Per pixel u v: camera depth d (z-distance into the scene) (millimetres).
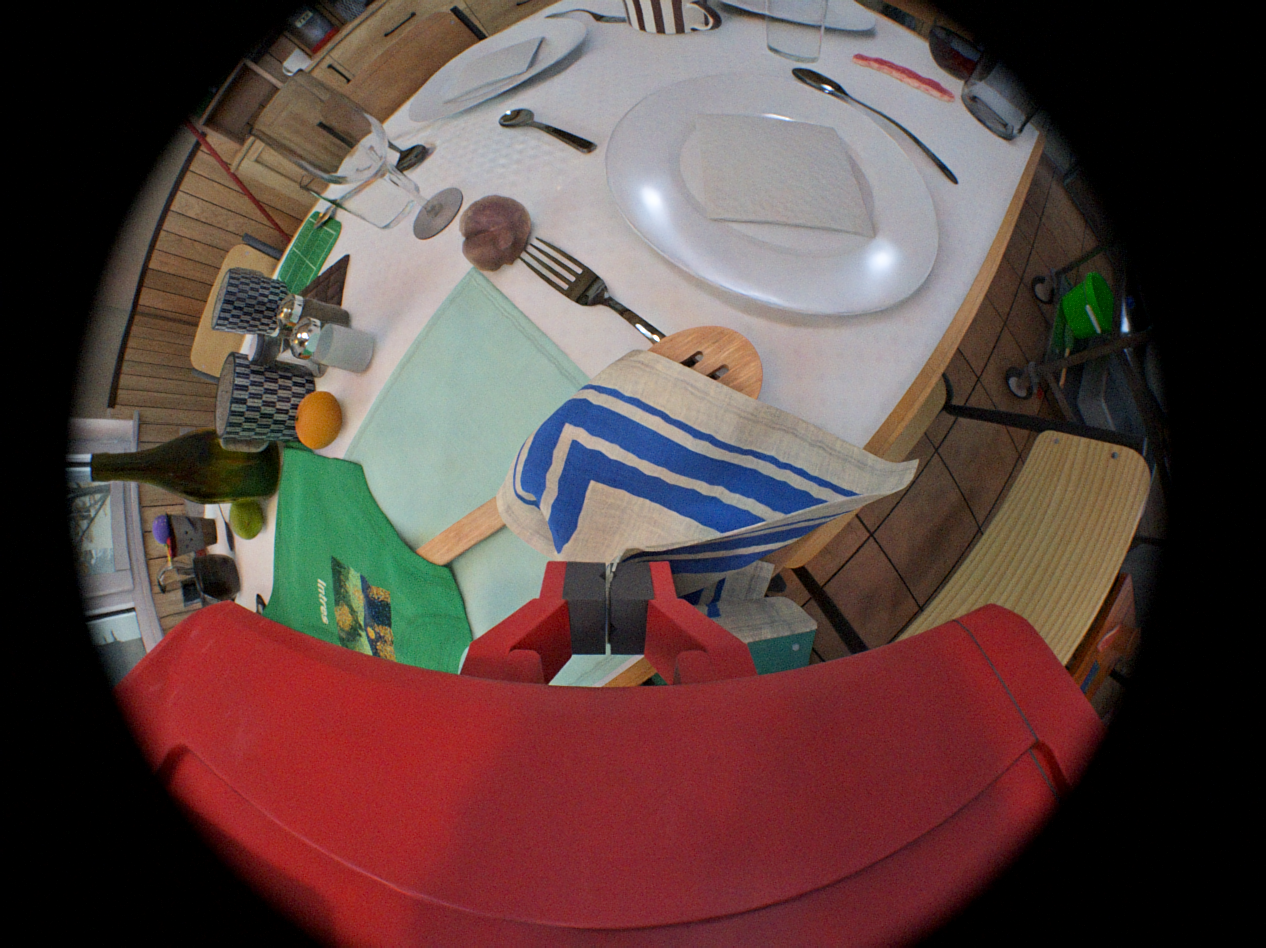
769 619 101
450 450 261
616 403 208
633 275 231
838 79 176
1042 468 194
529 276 248
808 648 868
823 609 393
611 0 229
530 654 64
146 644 264
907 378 190
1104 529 90
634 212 210
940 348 182
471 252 224
